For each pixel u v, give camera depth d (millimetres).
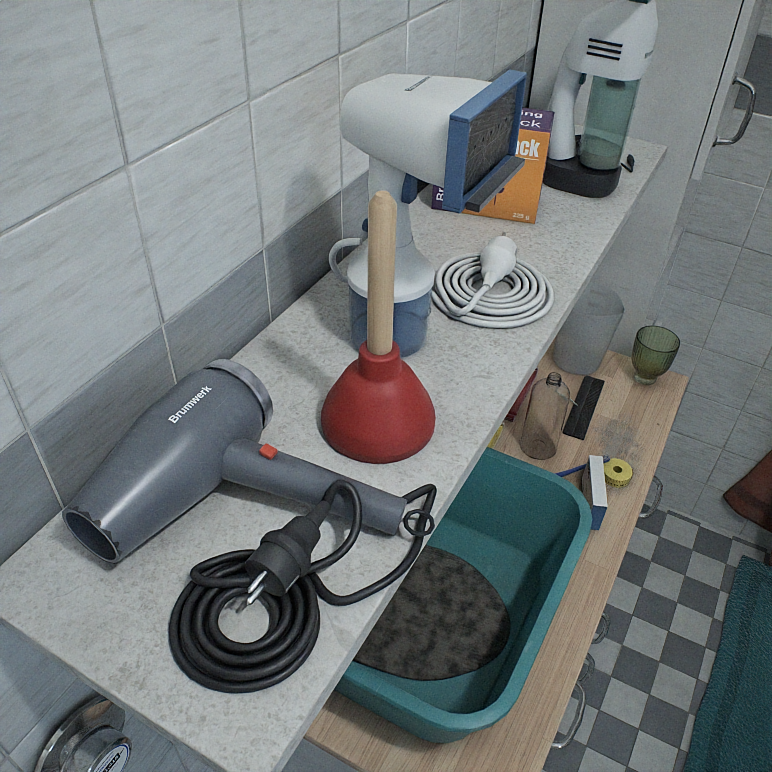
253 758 444
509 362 734
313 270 835
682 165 1235
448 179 544
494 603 1020
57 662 502
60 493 589
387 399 607
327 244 843
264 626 512
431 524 563
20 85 431
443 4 891
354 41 741
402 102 553
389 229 521
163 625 510
